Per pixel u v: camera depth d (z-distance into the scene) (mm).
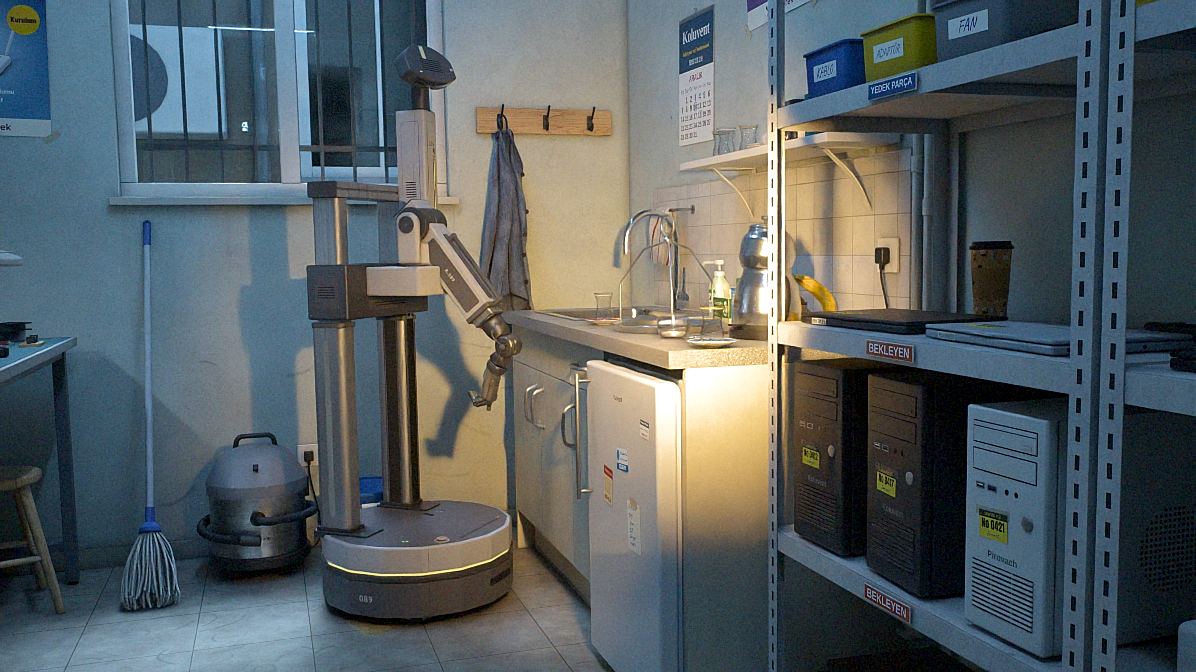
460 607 3175
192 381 3865
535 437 3638
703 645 2368
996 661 1536
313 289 3202
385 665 2867
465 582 3180
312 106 5702
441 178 4145
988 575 1570
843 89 1945
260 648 3005
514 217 4040
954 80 1571
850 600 2479
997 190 2161
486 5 4083
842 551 1977
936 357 1643
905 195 2456
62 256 3697
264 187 3943
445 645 3005
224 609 3339
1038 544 1469
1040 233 2047
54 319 3706
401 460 3577
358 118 5782
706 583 2358
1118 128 1272
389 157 5851
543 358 3485
